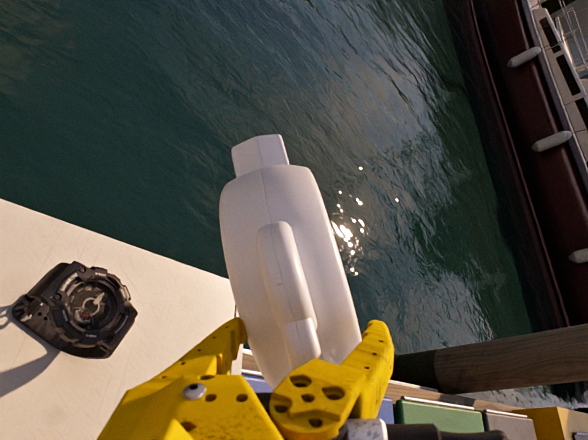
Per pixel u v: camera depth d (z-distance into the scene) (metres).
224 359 0.157
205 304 0.428
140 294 0.378
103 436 0.105
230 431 0.096
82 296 0.271
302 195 0.193
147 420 0.107
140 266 0.388
